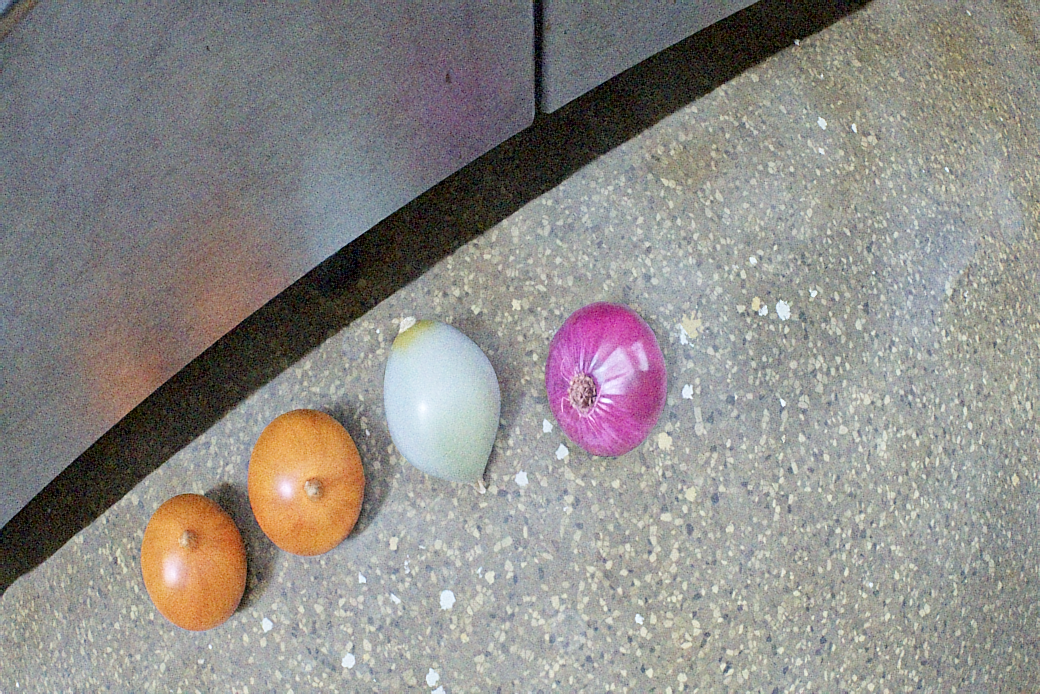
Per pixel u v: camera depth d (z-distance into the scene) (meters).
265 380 0.465
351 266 0.473
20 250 0.190
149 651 0.419
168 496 0.446
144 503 0.445
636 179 0.495
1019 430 0.442
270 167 0.260
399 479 0.448
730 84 0.516
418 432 0.386
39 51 0.142
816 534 0.432
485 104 0.319
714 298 0.473
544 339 0.468
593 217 0.489
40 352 0.238
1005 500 0.429
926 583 0.418
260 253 0.302
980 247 0.481
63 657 0.414
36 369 0.243
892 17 0.539
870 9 0.540
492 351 0.467
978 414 0.447
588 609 0.426
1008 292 0.470
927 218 0.487
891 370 0.457
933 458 0.440
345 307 0.477
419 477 0.448
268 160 0.256
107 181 0.202
